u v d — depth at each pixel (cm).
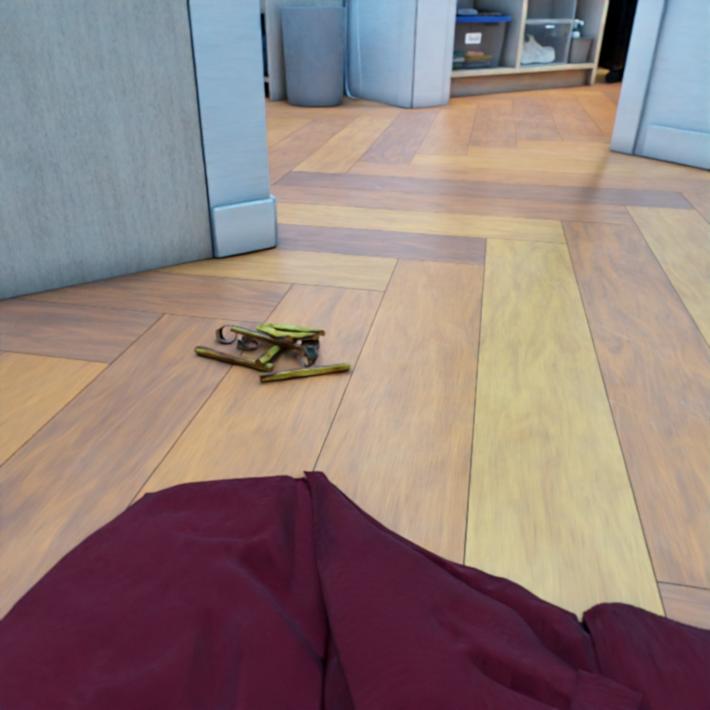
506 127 206.6
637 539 48.5
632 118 167.5
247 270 96.1
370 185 140.7
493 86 279.7
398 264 98.7
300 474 54.9
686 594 44.0
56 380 68.1
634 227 115.7
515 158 166.0
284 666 36.9
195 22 85.1
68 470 55.1
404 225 115.8
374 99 258.6
